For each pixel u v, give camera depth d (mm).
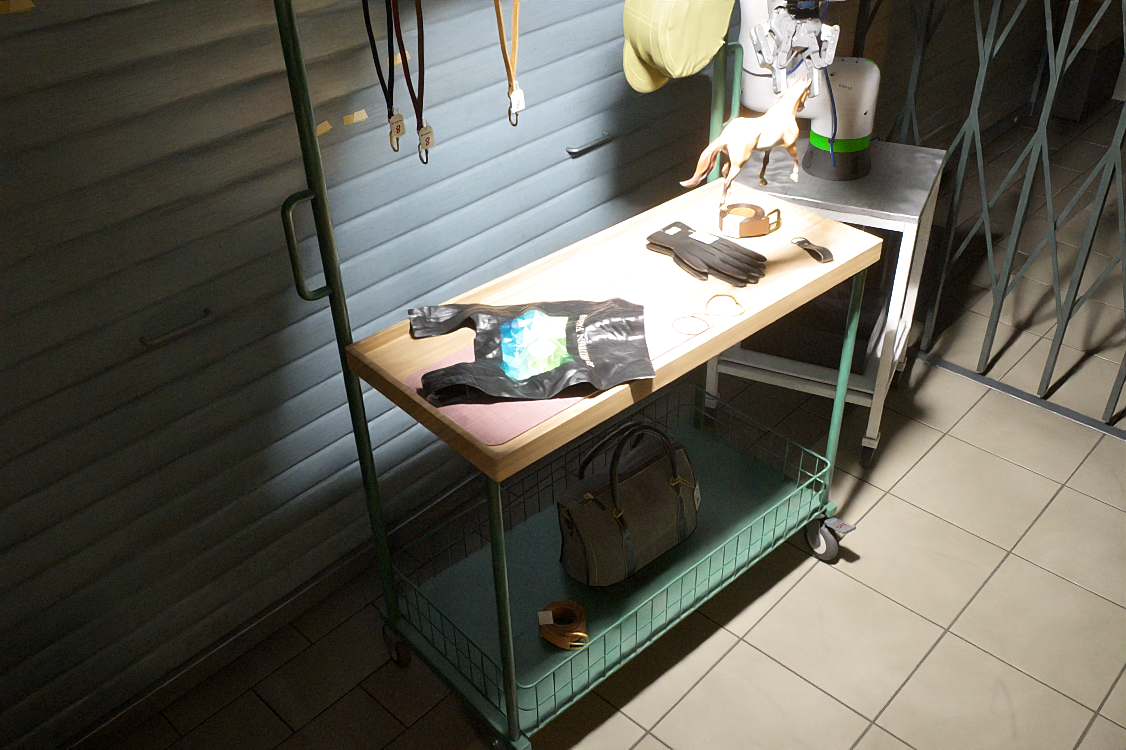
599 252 1894
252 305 1837
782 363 2566
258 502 2021
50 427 1633
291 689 2063
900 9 3208
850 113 2241
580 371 1521
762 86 2227
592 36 2211
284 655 2134
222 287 1769
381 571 1922
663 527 2046
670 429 2718
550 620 1940
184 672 2032
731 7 1653
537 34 2094
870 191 2276
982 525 2391
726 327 1634
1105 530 2367
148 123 1560
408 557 2355
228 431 1904
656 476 2039
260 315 1850
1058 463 2563
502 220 2229
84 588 1807
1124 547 2322
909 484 2513
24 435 1606
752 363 2569
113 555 1817
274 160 1747
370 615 2216
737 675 2062
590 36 2207
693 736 1950
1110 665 2058
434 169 2023
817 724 1965
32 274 1518
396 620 2000
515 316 1714
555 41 2134
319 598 2242
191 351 1772
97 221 1560
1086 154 4072
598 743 1943
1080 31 4184
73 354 1615
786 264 1839
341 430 2113
